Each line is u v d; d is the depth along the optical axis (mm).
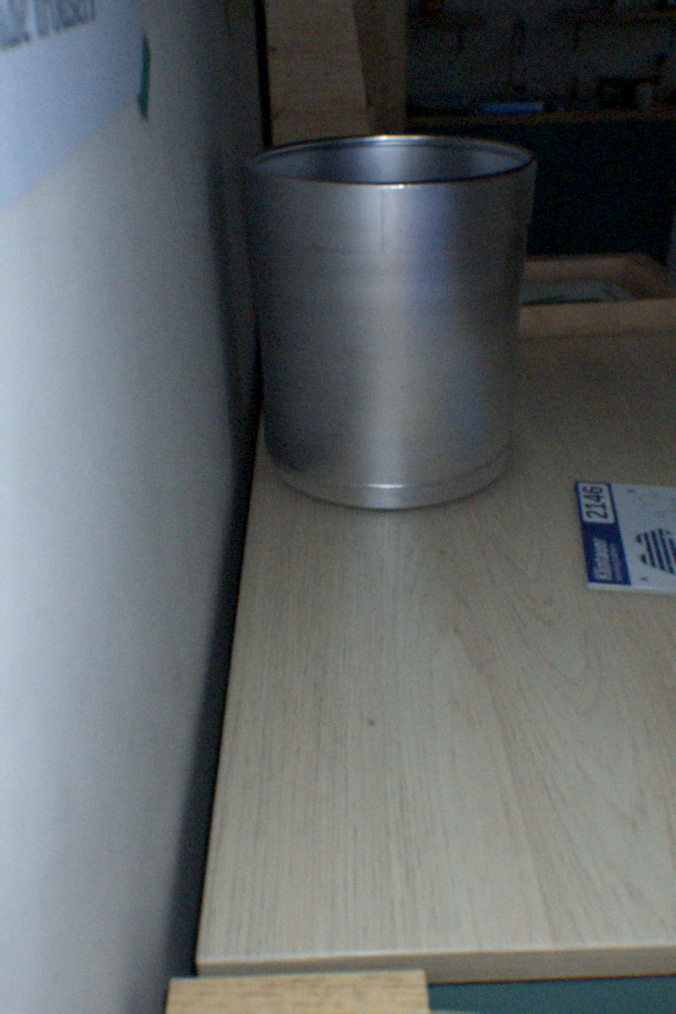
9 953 234
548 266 1333
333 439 771
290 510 800
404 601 678
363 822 500
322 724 567
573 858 476
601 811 502
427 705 580
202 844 570
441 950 433
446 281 695
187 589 543
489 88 4233
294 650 631
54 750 277
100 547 340
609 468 855
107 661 345
